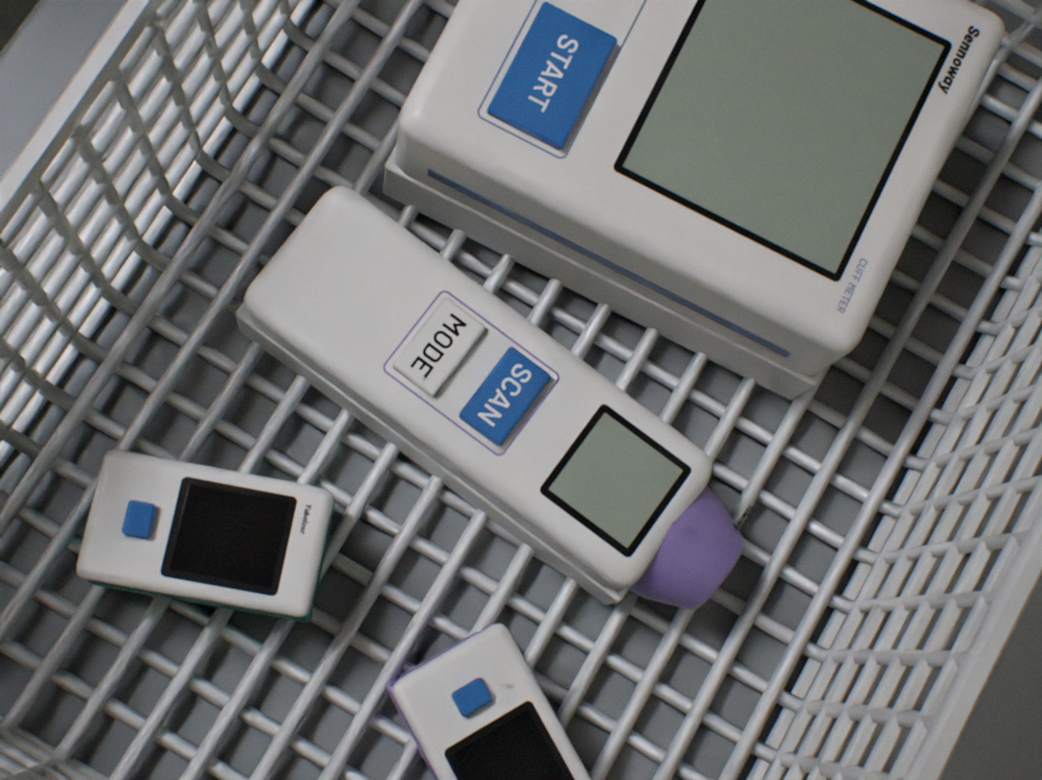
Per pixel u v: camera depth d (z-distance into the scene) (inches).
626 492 16.33
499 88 15.98
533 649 17.31
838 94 16.47
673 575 16.49
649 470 16.40
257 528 15.94
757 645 17.95
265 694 17.27
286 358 17.21
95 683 17.11
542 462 16.31
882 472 18.16
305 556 15.95
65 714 17.02
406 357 16.24
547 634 17.37
